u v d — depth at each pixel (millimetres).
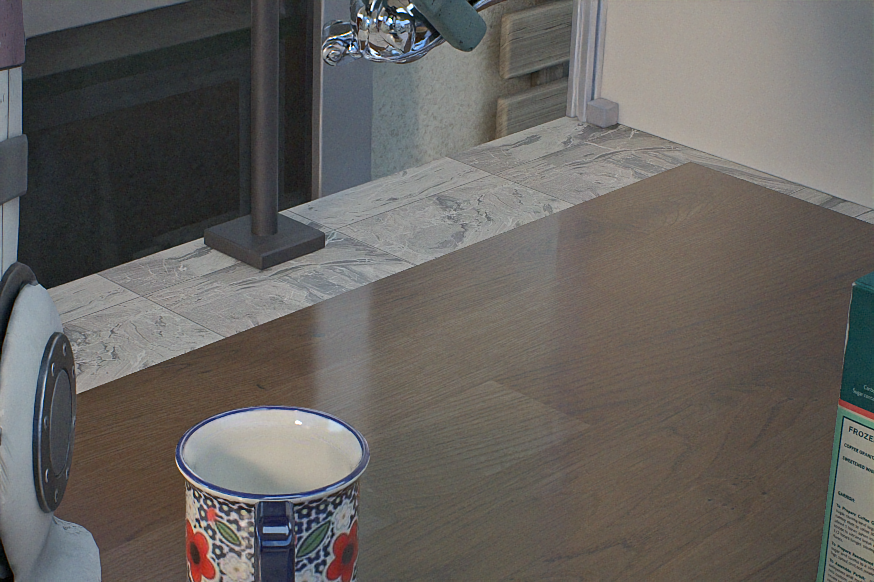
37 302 543
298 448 1037
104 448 1165
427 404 1227
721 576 1066
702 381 1267
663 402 1240
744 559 1082
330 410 1216
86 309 1334
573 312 1351
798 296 1386
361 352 1287
